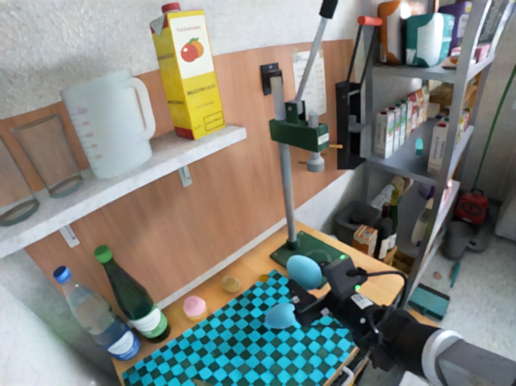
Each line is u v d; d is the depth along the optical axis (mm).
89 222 465
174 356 535
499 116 1737
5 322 350
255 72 619
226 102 594
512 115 1675
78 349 523
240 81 600
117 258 528
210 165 622
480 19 604
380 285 625
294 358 503
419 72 801
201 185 623
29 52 324
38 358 373
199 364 514
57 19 333
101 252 440
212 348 549
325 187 1000
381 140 1112
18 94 331
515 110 1651
